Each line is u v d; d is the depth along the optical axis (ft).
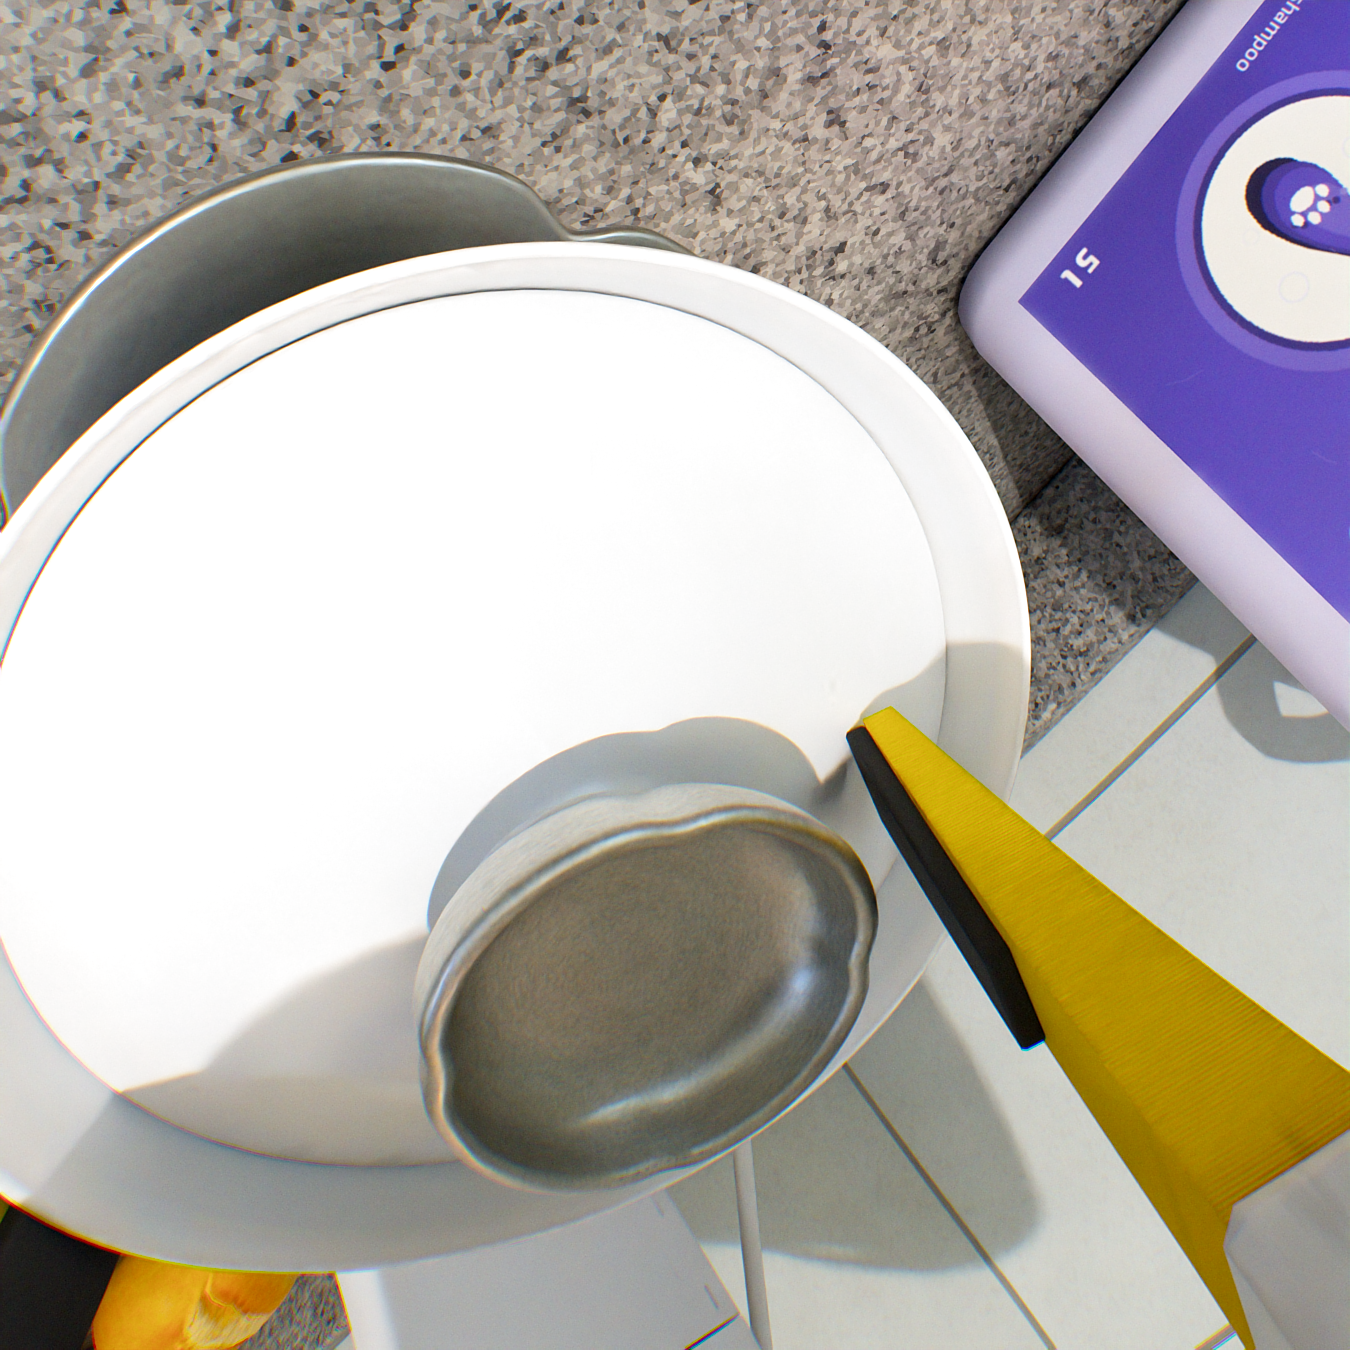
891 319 1.137
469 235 0.388
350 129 0.679
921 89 0.966
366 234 0.368
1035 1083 1.369
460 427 0.268
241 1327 1.448
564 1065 0.244
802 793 0.314
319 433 0.252
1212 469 0.949
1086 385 1.036
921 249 1.098
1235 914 1.334
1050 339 1.067
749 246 0.958
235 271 0.345
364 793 0.239
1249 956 1.306
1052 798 1.502
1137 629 1.455
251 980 0.236
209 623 0.234
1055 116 1.096
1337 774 1.336
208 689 0.232
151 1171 0.244
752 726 0.298
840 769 0.331
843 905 0.264
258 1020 0.241
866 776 0.320
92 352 0.318
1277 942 1.297
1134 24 1.083
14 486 0.306
